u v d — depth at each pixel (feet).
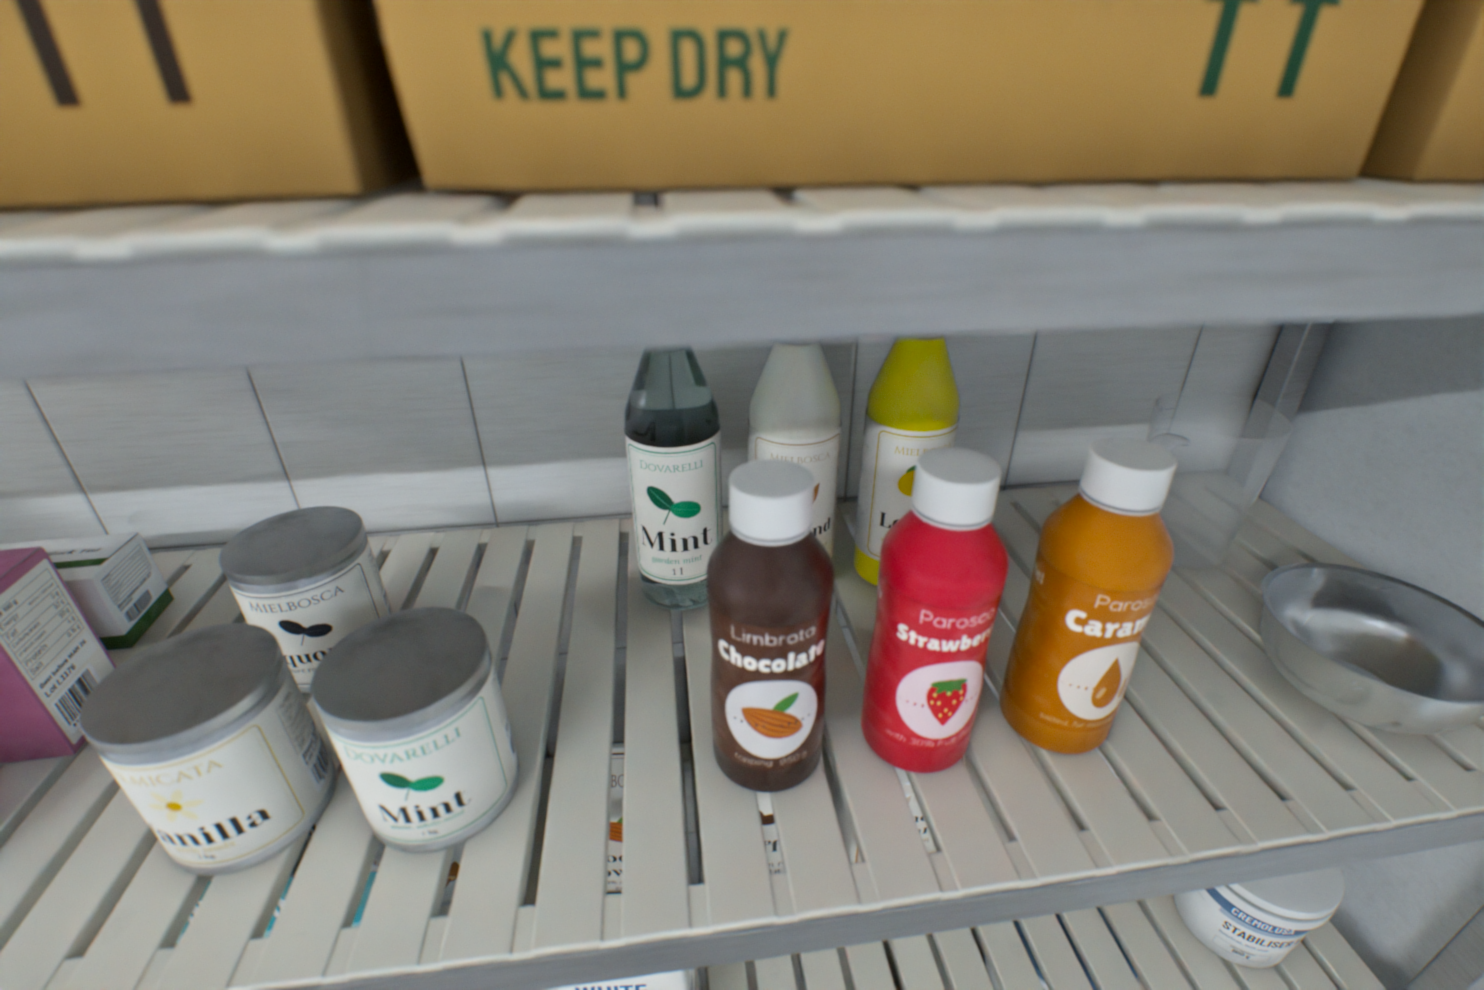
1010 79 0.804
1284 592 1.883
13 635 1.473
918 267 0.701
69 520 2.281
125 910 1.290
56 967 1.200
